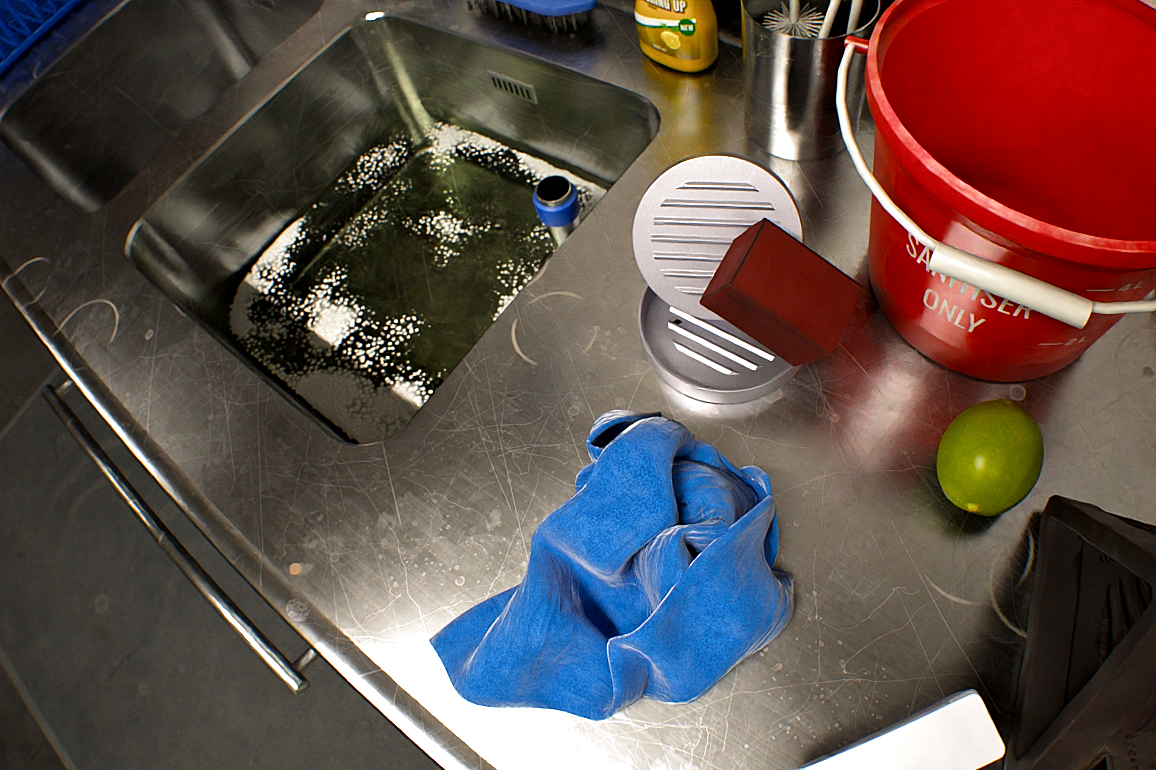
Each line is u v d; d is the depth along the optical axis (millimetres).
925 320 444
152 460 544
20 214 752
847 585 419
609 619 431
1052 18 410
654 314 531
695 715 399
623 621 429
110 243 688
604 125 715
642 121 672
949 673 383
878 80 362
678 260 497
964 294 390
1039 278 341
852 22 484
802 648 407
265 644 537
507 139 853
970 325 412
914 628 400
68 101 969
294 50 787
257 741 1273
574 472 486
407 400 706
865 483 447
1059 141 472
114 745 1302
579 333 537
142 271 700
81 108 991
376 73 853
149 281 648
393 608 460
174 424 562
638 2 622
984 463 387
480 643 412
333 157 864
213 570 1464
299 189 846
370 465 514
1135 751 295
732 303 439
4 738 1337
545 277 566
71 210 731
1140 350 451
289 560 488
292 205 848
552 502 478
